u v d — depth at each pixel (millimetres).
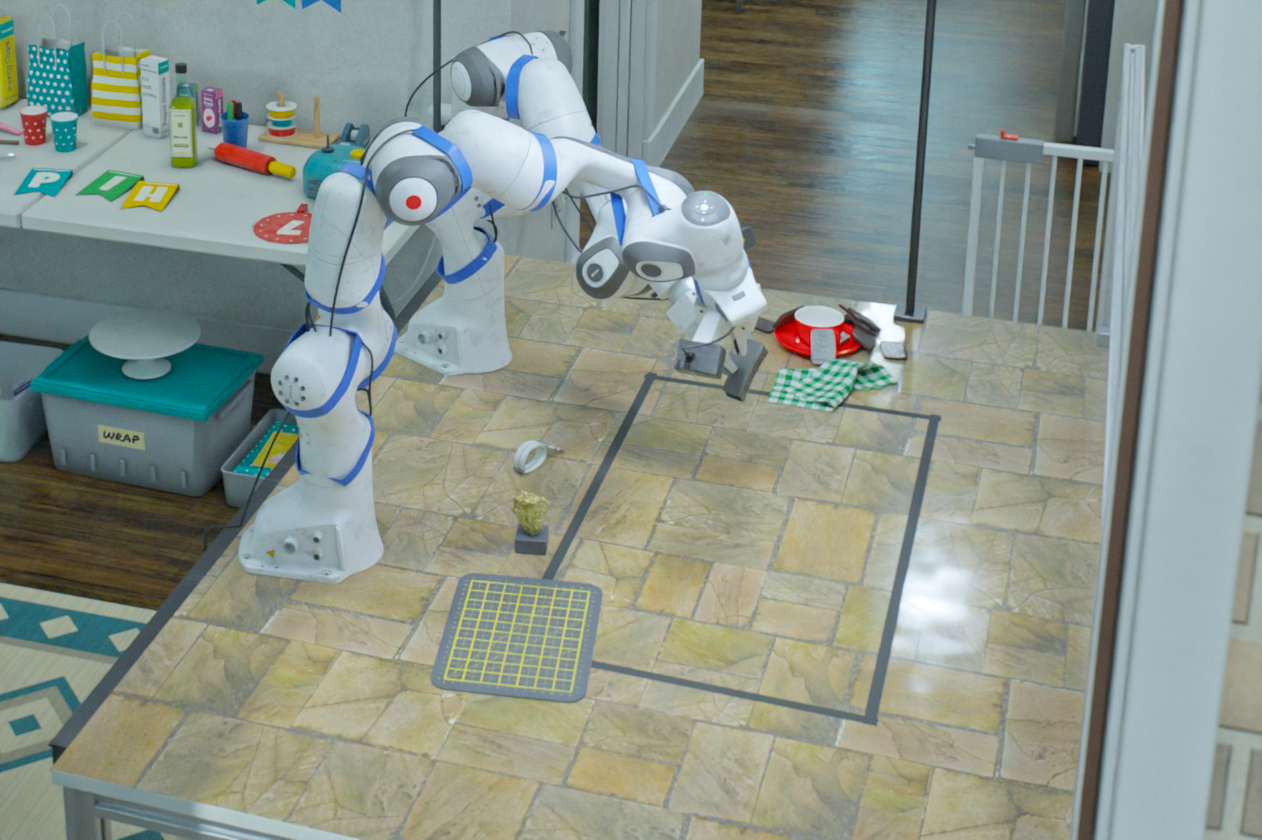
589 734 2793
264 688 2894
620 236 3153
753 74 8309
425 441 3574
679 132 7656
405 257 5572
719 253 3043
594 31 7419
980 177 5375
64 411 5191
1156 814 1177
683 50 7693
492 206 3751
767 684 2900
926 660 2953
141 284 5861
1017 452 3531
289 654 2972
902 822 2619
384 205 2958
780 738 2783
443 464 3498
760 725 2811
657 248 3058
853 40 8739
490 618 3052
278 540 3177
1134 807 1181
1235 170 1066
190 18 5580
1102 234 6729
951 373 3816
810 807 2647
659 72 7278
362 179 3023
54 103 5614
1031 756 2744
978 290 6314
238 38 5551
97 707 2857
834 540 3263
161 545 4930
